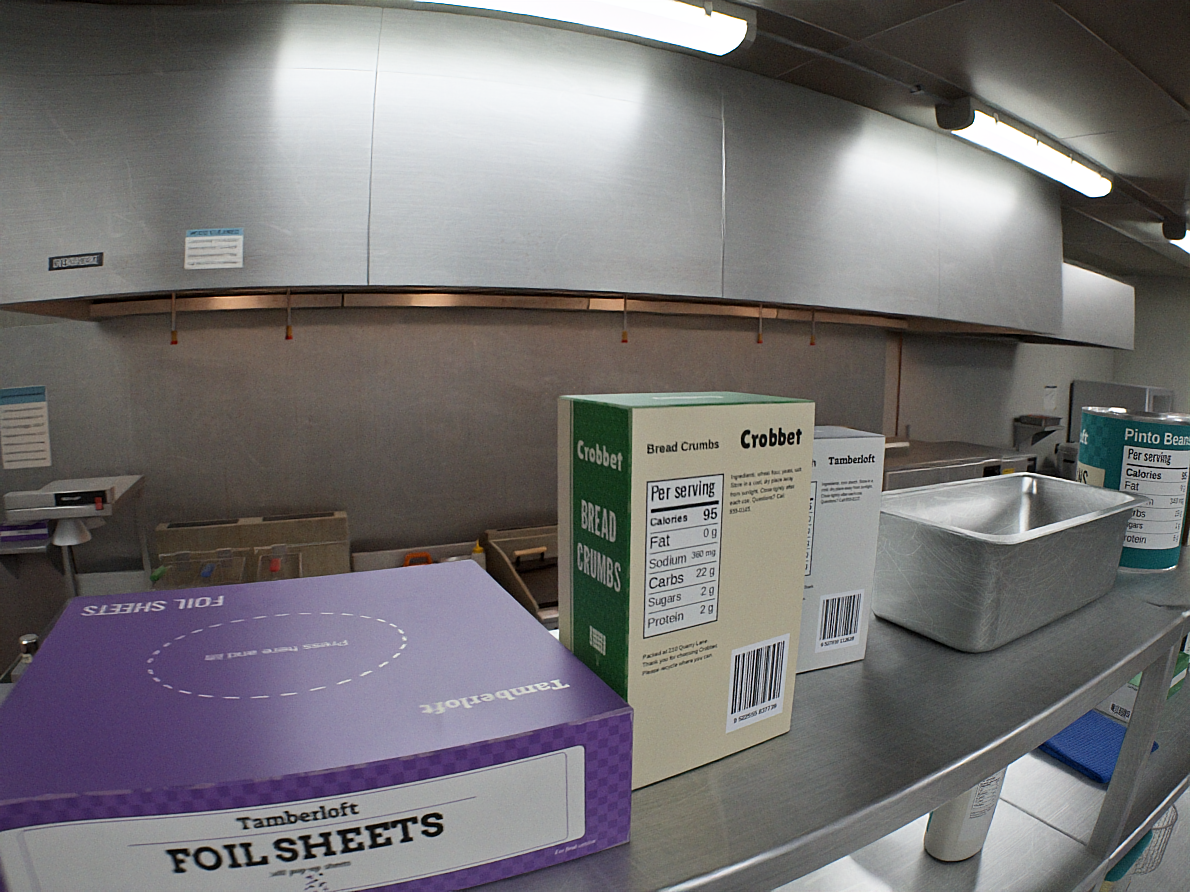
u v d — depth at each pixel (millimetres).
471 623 381
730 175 2110
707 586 350
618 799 296
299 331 2750
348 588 429
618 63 1896
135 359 2456
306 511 2870
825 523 468
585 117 1878
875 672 478
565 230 1907
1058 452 4987
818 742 389
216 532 2505
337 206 1633
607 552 339
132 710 251
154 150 1397
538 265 1890
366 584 438
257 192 1538
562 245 1910
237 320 2628
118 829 194
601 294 3162
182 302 2372
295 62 1515
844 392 4089
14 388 2212
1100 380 5593
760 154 2148
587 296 3143
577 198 1907
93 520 2115
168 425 2559
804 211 2255
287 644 339
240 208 1526
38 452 2299
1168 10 1213
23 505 1760
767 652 381
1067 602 542
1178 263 4337
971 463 3327
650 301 3248
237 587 418
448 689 303
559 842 285
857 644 496
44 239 1303
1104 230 3781
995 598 478
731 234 2143
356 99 1602
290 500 2833
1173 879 955
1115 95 1739
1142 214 3161
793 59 1972
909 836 686
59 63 1236
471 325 3071
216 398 2636
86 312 2150
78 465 2395
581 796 286
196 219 1481
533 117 1814
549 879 276
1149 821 624
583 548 361
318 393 2824
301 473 2839
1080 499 655
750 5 1615
